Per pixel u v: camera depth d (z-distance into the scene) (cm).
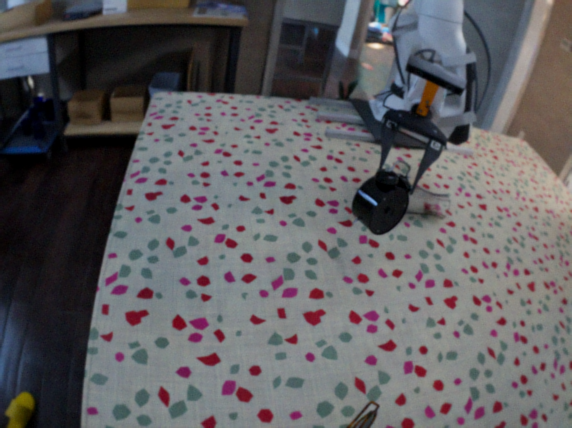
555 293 72.9
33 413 91.2
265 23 230.7
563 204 111.1
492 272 75.8
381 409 48.9
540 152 259.2
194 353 52.3
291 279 66.7
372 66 440.8
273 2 220.4
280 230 75.9
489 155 125.1
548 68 233.7
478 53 196.1
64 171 194.6
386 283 69.2
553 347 59.4
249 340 55.9
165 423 42.6
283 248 72.2
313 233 76.7
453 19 64.6
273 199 82.9
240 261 68.0
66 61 218.1
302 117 115.9
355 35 434.4
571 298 72.0
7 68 155.4
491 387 52.3
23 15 138.2
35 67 161.7
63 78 226.6
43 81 223.0
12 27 139.7
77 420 96.3
